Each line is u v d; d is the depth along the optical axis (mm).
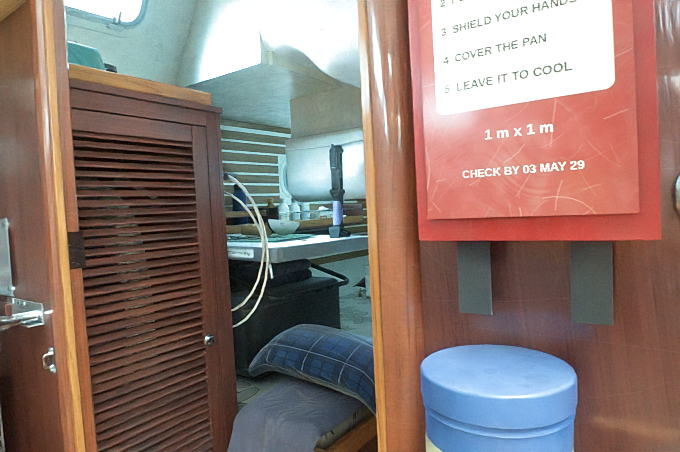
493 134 276
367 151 360
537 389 231
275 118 2422
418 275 345
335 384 1206
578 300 267
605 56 239
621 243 270
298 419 1110
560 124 254
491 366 267
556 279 293
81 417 694
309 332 1362
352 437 1176
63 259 678
